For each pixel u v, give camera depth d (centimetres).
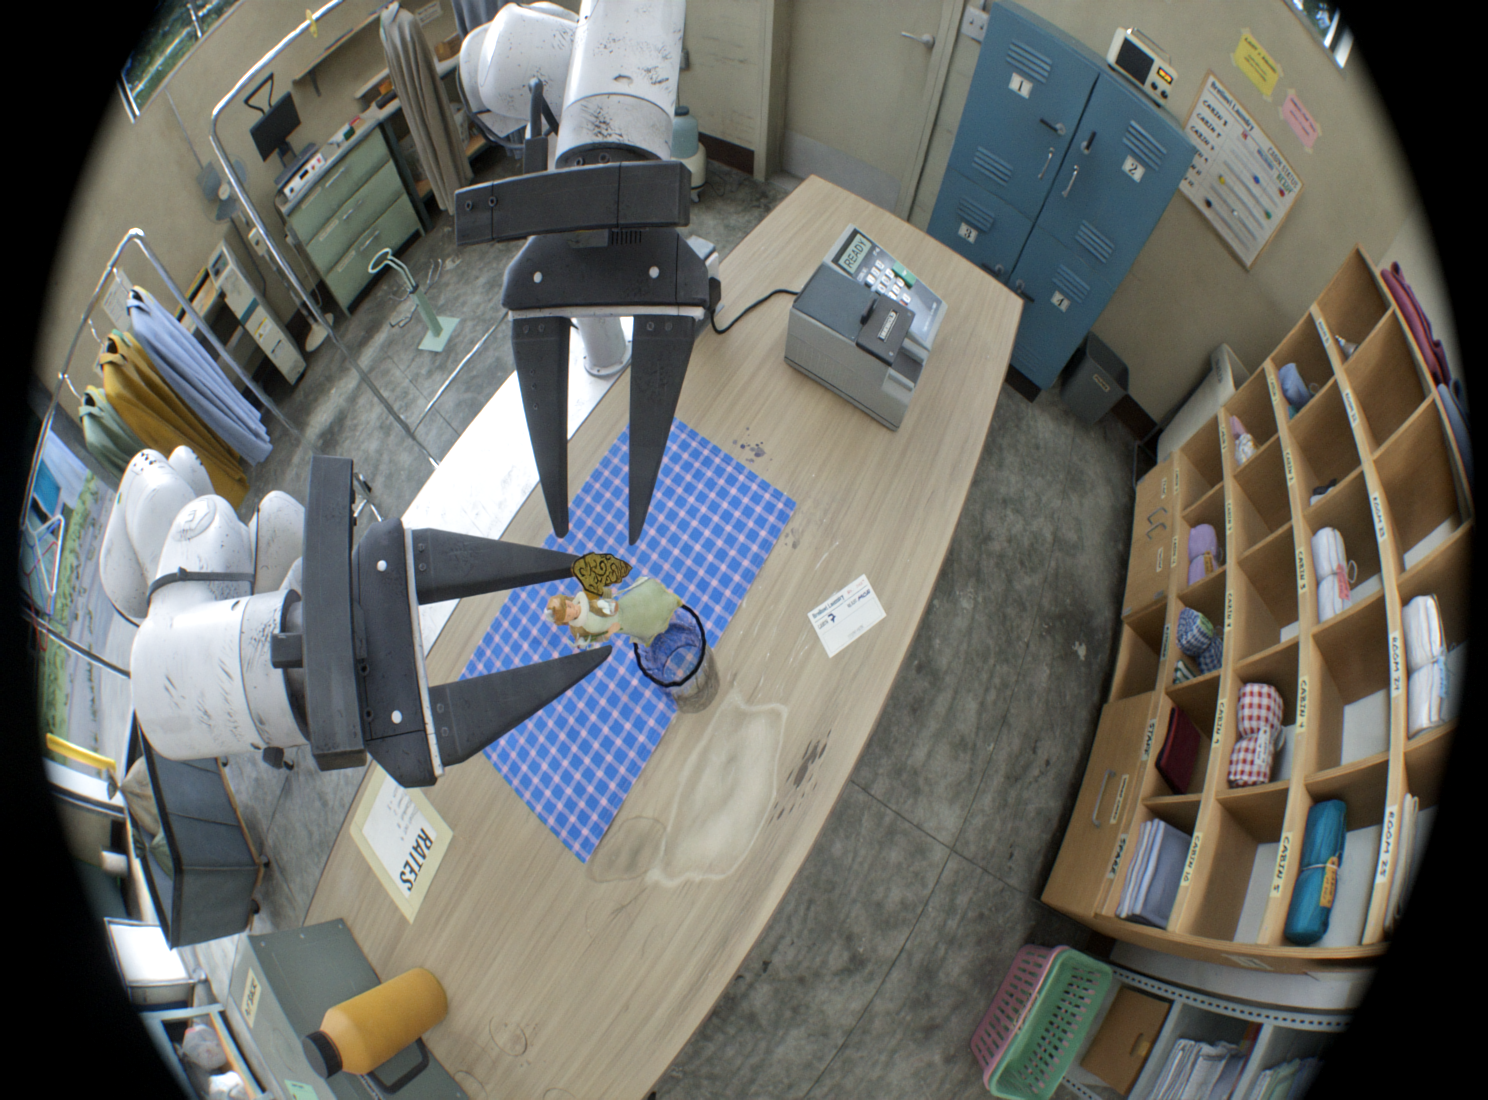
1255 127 52.7
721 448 70.1
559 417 26.6
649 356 25.4
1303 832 30.9
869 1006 109.1
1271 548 72.4
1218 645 97.8
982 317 83.4
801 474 68.9
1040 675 148.5
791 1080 98.9
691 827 51.9
